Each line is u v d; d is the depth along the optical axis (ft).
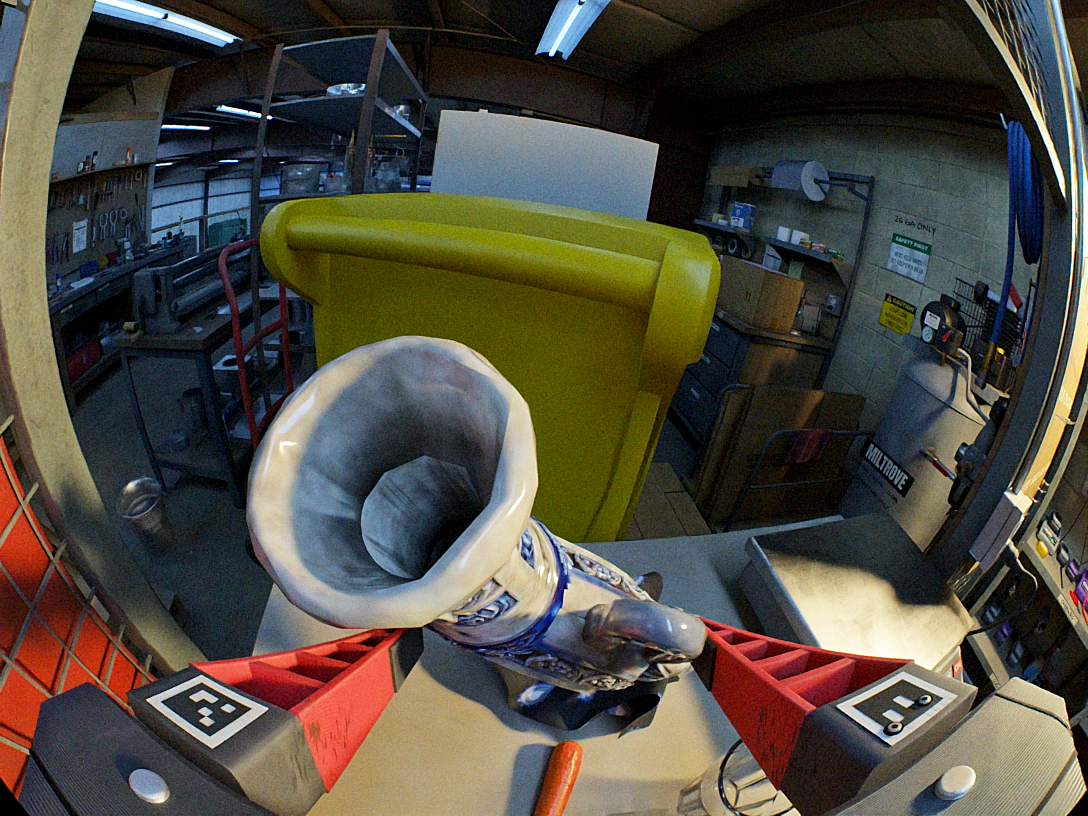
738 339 6.736
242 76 8.078
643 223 2.730
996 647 1.664
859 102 5.164
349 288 2.626
